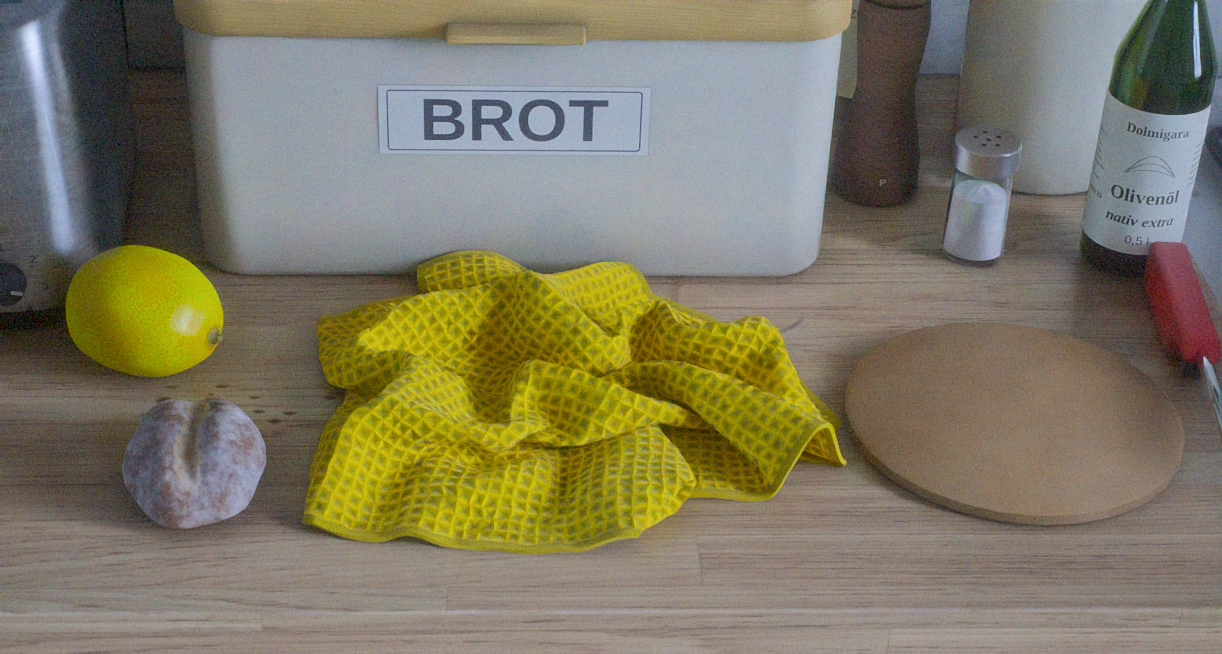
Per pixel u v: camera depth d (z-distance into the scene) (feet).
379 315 4.026
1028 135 4.463
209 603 3.324
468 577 3.397
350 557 3.431
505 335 3.906
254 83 3.922
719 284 4.196
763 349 3.804
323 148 4.005
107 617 3.300
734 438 3.623
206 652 3.350
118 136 4.202
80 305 3.746
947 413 3.776
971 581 3.426
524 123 3.990
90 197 3.930
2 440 3.678
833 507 3.584
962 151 4.157
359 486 3.534
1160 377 3.956
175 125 4.711
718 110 3.994
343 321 4.017
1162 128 4.052
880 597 3.385
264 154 4.007
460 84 3.941
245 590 3.353
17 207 3.817
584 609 3.338
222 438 3.477
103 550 3.428
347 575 3.392
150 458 3.457
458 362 3.898
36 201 3.822
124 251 3.787
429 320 3.867
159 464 3.438
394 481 3.572
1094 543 3.521
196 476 3.433
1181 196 4.158
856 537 3.515
